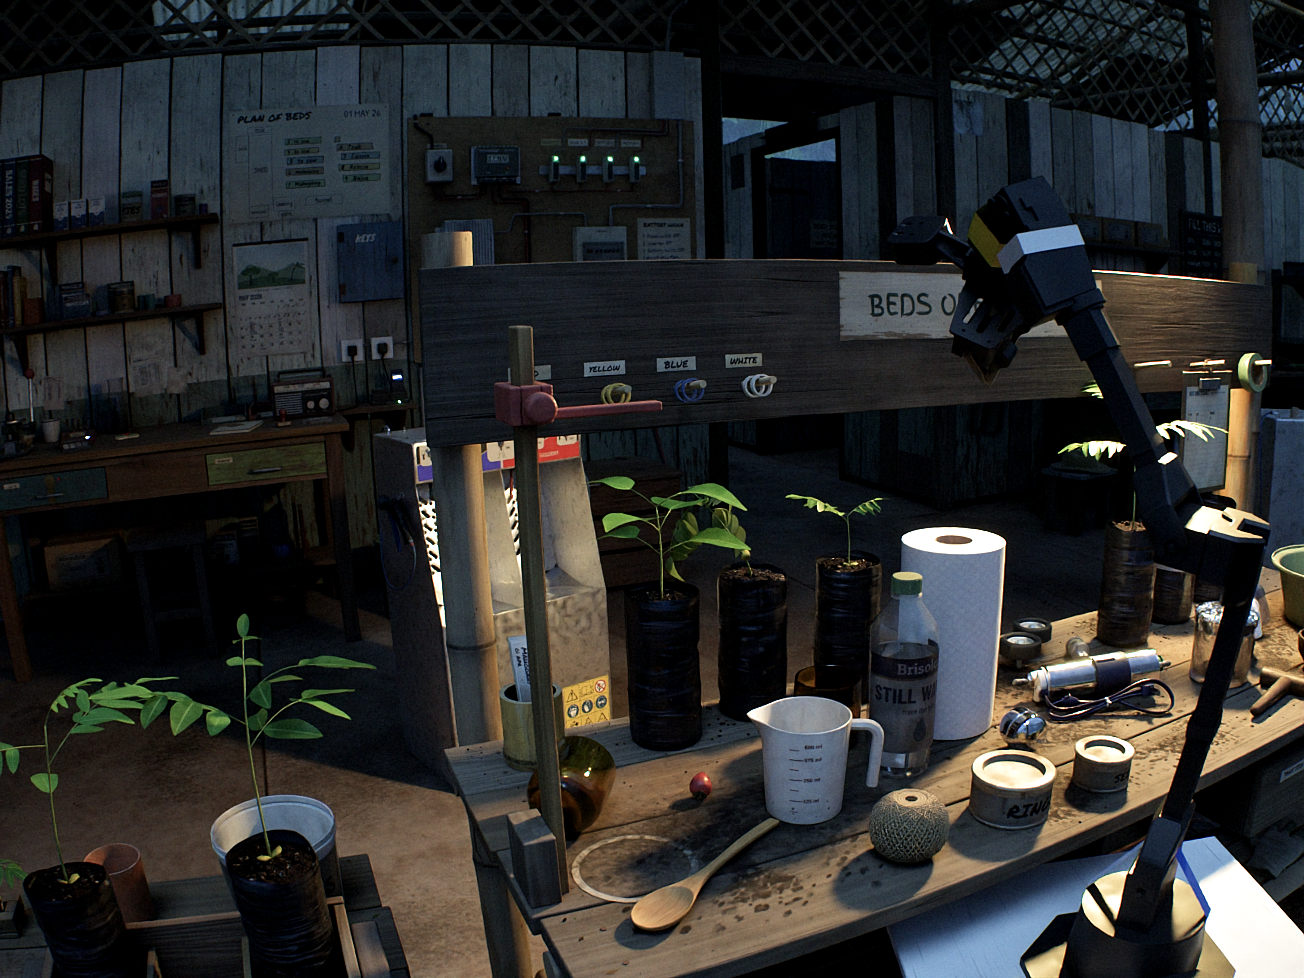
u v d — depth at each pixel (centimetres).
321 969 80.5
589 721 246.7
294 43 333.4
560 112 383.4
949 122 460.5
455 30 360.3
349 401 372.6
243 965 80.5
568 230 390.9
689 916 81.6
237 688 285.8
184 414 346.0
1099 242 491.1
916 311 130.4
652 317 115.4
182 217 311.8
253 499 363.6
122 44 306.0
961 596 109.2
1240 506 174.2
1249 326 163.0
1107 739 101.8
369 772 235.0
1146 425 72.3
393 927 102.9
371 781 230.3
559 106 382.7
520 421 74.4
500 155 368.1
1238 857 147.2
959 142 465.0
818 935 78.5
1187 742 72.7
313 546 377.1
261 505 365.4
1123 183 517.3
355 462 378.2
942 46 450.8
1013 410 509.9
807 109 753.6
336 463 316.0
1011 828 92.3
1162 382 154.3
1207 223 552.4
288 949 78.1
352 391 372.3
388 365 376.3
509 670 228.8
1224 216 186.6
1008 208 74.3
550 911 82.3
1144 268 535.4
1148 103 825.6
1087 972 77.1
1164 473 69.7
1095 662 119.7
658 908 81.9
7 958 86.2
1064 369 143.9
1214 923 85.6
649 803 101.9
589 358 113.3
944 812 87.8
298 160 344.7
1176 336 154.0
